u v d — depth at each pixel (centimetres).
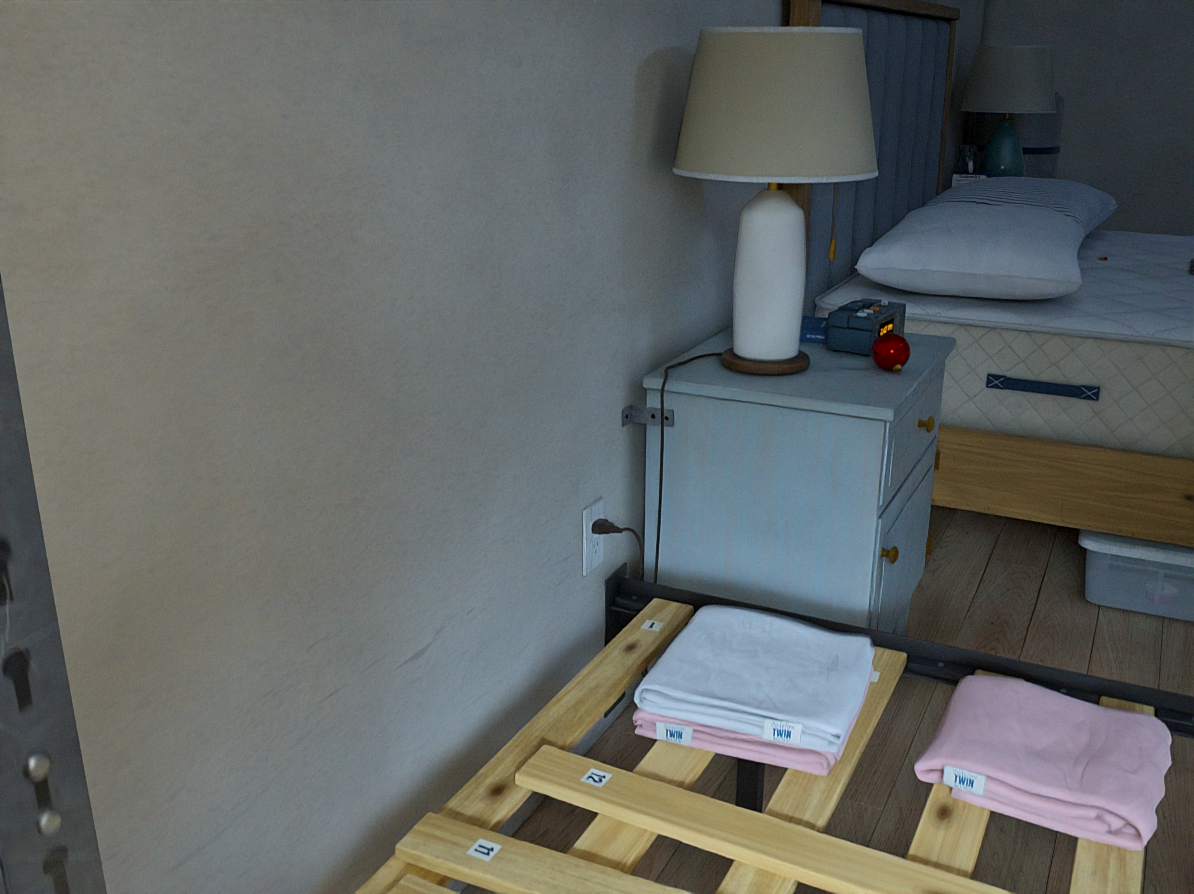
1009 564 267.2
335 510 126.0
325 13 112.8
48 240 88.5
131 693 102.9
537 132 153.1
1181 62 423.8
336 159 117.6
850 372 192.4
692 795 122.5
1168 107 430.1
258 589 116.5
